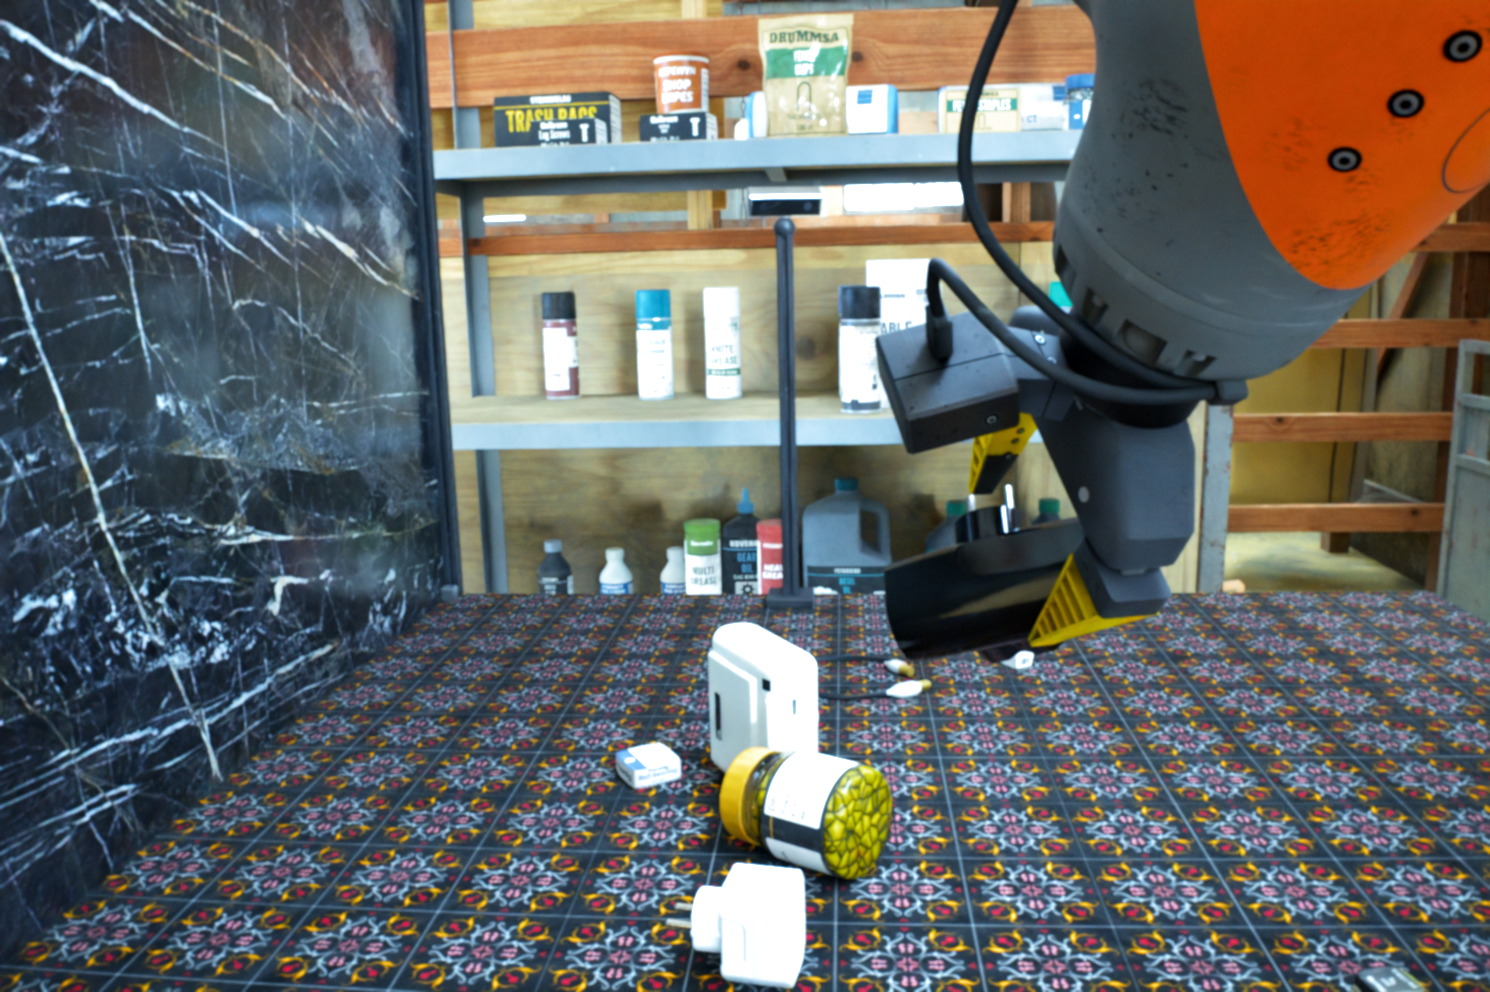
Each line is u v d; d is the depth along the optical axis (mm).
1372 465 4545
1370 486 4338
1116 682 1165
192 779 930
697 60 1981
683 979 686
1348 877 774
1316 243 313
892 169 2126
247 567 1024
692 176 2156
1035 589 498
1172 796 907
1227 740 1012
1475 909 726
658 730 1072
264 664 1053
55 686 763
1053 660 1236
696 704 1136
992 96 1749
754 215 1378
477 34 2115
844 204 7076
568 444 1822
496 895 786
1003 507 531
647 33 2092
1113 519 415
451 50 2113
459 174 1751
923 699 1134
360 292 1273
